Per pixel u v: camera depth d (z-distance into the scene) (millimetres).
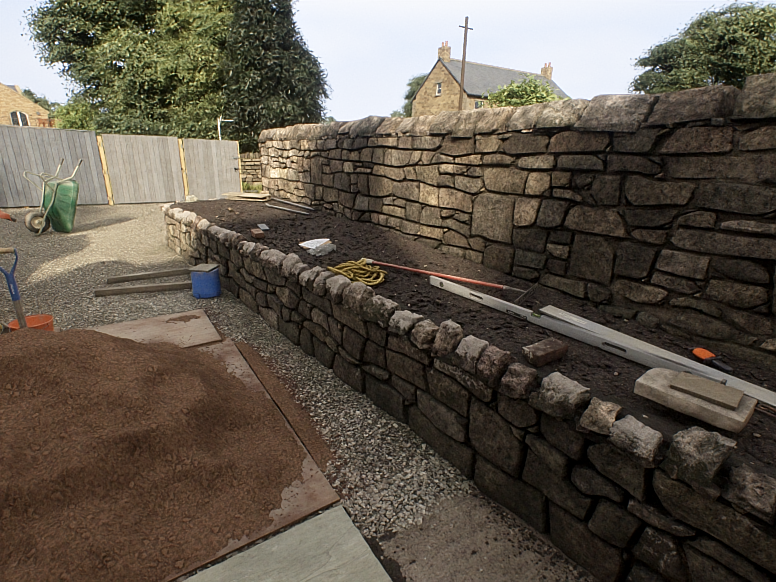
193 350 3453
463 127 3302
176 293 4756
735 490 1301
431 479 2195
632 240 2404
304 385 3024
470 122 3267
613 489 1604
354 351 2902
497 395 1986
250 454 2242
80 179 11188
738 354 2045
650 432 1507
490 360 1958
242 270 4462
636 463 1522
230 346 3548
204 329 3820
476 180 3289
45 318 3430
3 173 10345
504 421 1979
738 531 1311
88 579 1558
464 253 3584
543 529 1908
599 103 2460
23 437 1908
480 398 2061
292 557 1709
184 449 2099
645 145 2226
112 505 1797
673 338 2209
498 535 1904
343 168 5080
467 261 3478
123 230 8268
